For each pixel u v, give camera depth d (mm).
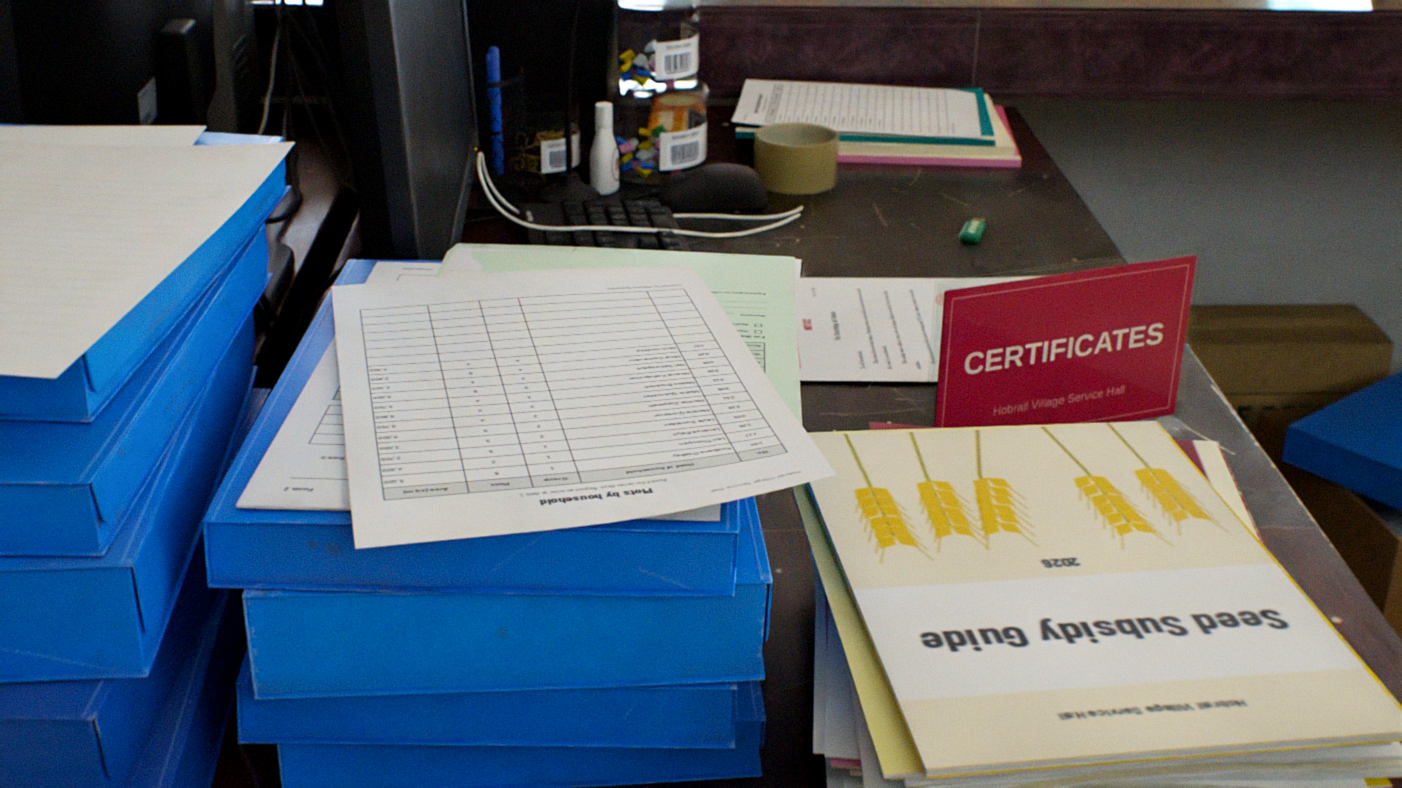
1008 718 695
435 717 799
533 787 831
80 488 690
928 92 1898
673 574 749
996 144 1753
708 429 807
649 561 746
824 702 800
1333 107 2605
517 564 748
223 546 748
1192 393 1255
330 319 939
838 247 1523
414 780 827
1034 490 872
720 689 789
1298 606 775
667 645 781
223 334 873
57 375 675
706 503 734
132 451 731
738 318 939
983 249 1524
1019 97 1951
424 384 848
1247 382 2596
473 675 780
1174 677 723
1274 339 2587
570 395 841
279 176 986
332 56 1740
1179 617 765
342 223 1674
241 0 1800
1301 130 2618
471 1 1719
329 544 745
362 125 1048
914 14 1907
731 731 814
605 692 793
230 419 903
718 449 787
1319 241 2697
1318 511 2386
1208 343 2570
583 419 817
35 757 707
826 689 799
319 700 796
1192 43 1933
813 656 939
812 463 760
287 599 755
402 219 1025
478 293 955
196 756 796
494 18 1727
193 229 832
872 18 1909
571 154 1597
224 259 898
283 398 848
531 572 749
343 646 768
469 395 838
